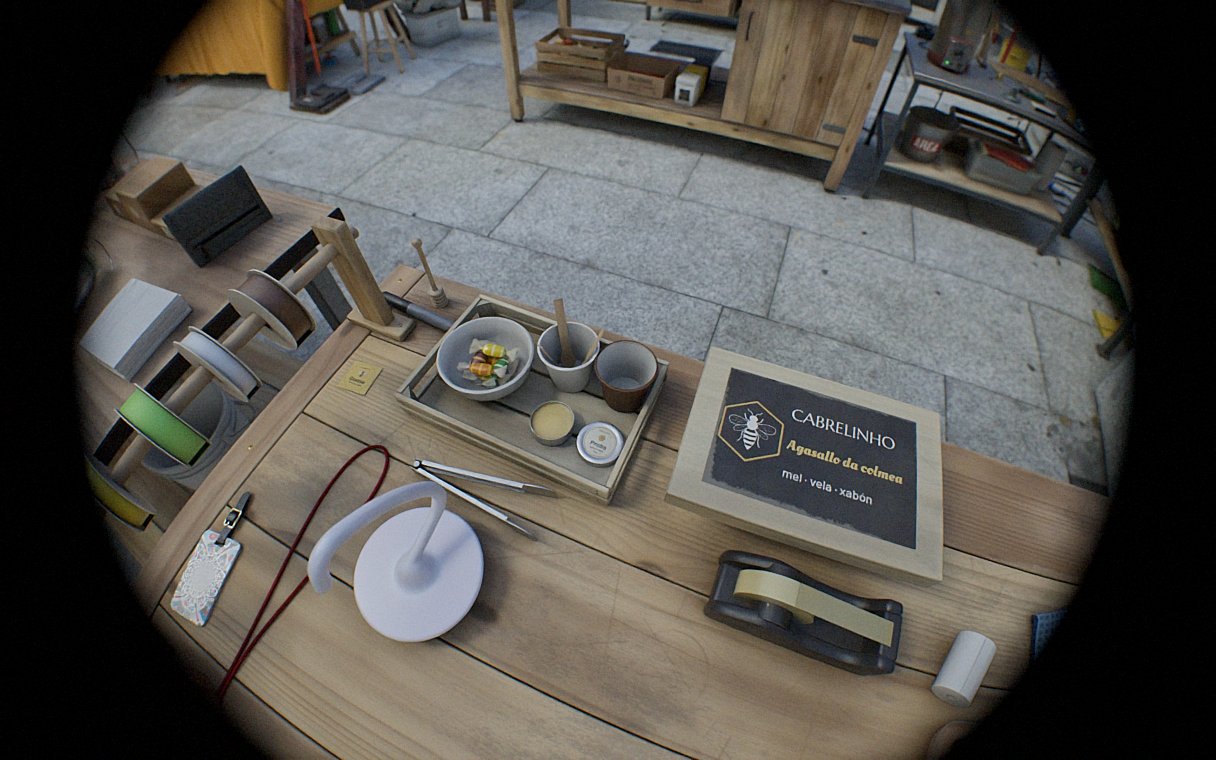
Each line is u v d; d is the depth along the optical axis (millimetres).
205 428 1024
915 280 1793
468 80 2924
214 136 2600
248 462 469
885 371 1519
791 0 1612
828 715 337
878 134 2149
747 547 425
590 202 2077
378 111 2675
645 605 394
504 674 361
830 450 386
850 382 1492
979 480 459
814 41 1690
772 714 340
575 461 470
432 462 475
